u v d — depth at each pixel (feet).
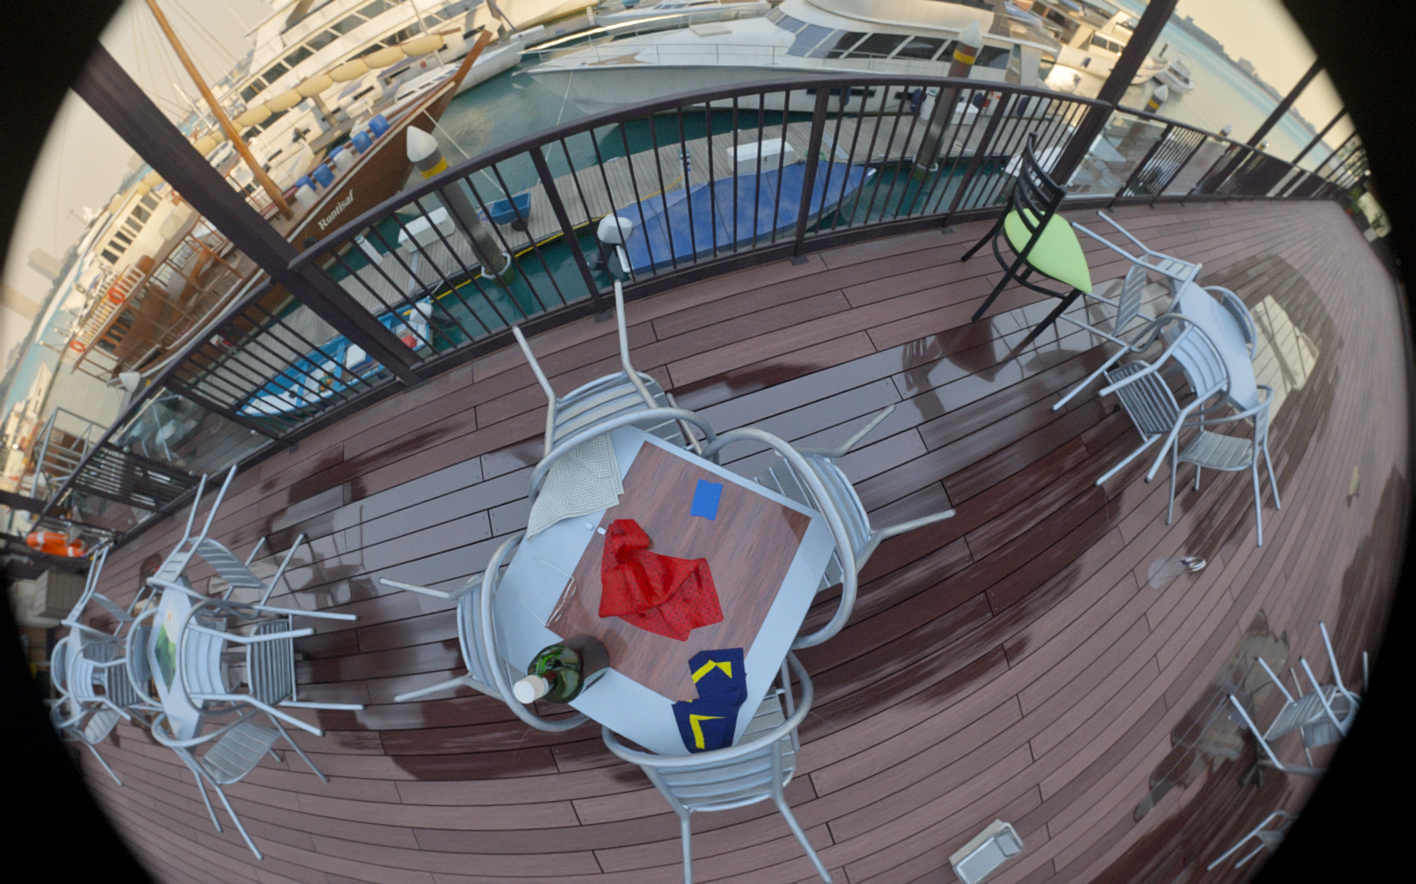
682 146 4.441
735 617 2.925
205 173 2.009
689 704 2.686
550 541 3.201
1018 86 4.143
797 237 6.609
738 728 2.608
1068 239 4.898
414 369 6.215
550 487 3.324
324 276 3.878
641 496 3.300
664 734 2.614
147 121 1.153
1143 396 4.381
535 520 3.233
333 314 4.469
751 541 3.127
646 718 2.666
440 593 3.359
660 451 3.426
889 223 6.823
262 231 2.977
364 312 4.717
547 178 4.197
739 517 3.199
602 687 2.766
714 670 2.758
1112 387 3.946
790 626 2.876
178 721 2.205
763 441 2.931
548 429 3.567
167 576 2.850
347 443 6.313
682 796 2.508
